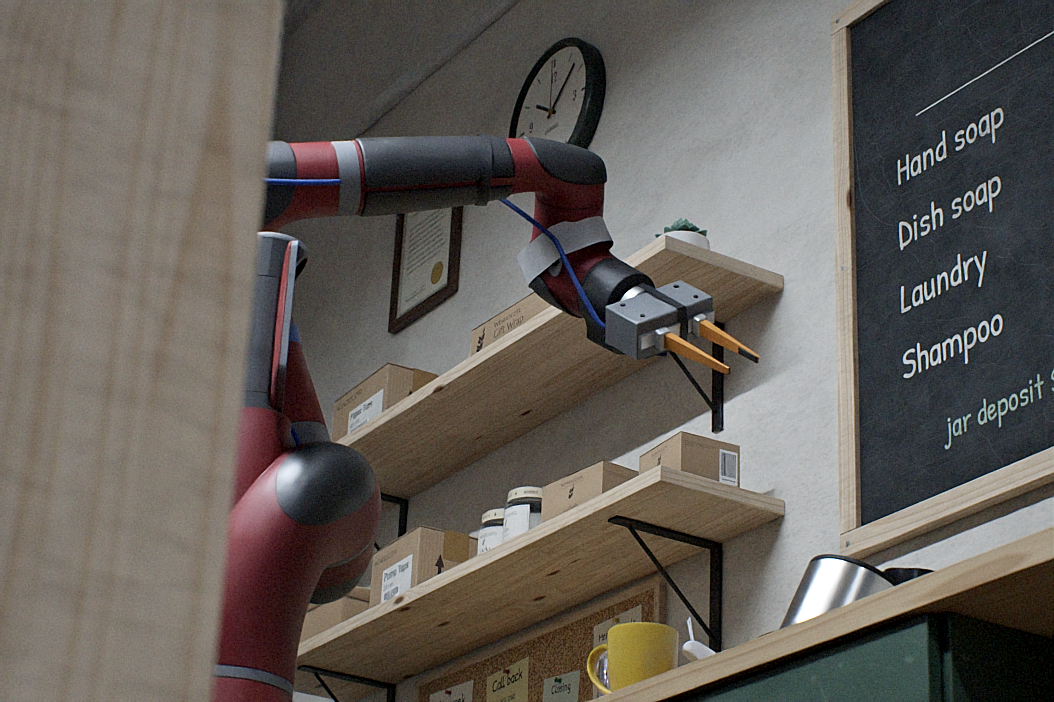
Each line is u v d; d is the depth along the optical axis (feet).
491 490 13.041
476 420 12.717
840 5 11.262
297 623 7.740
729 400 11.192
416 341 14.407
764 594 10.516
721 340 8.588
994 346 9.507
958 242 9.899
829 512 10.257
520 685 12.112
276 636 7.639
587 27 13.533
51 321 3.302
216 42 3.634
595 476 11.010
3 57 3.408
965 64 10.187
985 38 10.109
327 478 7.846
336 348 15.451
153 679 3.197
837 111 10.909
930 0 10.545
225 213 3.532
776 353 10.950
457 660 12.856
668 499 10.413
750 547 10.711
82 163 3.421
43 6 3.478
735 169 11.703
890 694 7.341
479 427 12.808
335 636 12.628
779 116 11.477
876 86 10.741
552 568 11.368
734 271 10.894
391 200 8.677
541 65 13.729
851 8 11.036
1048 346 9.215
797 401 10.697
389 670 13.154
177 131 3.535
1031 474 9.052
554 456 12.525
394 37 16.017
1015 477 9.130
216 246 3.502
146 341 3.377
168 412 3.357
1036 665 7.434
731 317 11.349
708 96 12.126
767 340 11.045
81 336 3.320
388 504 14.007
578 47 13.306
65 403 3.269
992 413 9.406
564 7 13.863
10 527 3.157
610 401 12.166
